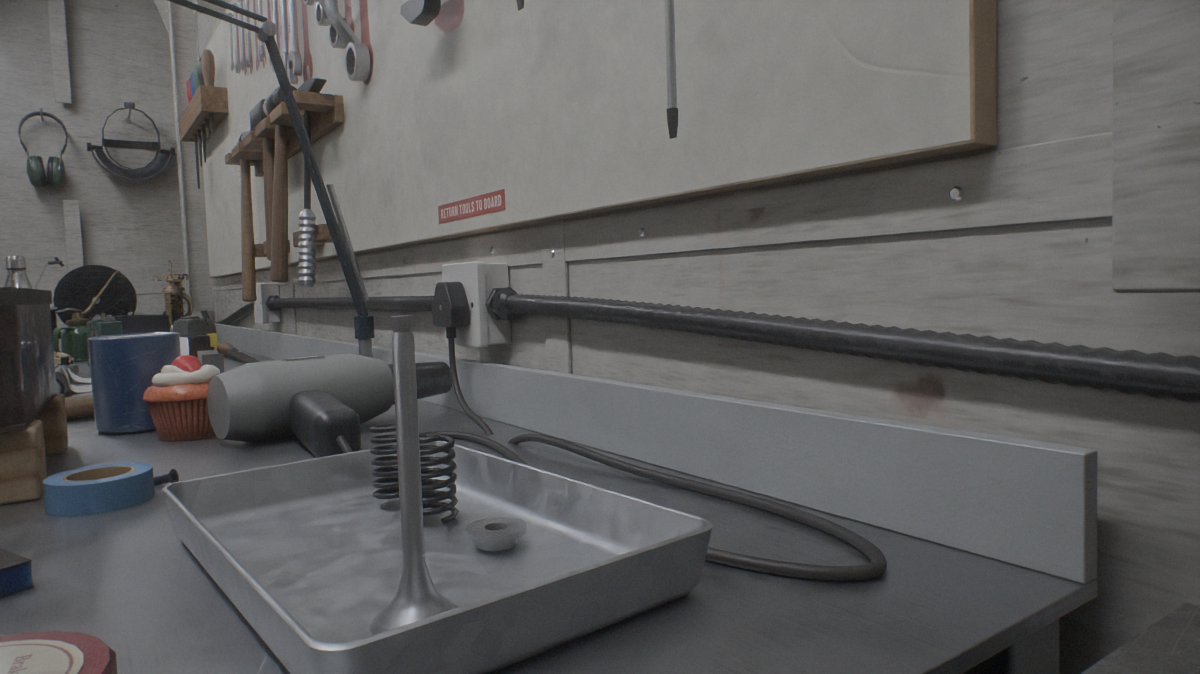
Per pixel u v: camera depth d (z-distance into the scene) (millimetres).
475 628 247
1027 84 350
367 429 729
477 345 758
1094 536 318
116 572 370
